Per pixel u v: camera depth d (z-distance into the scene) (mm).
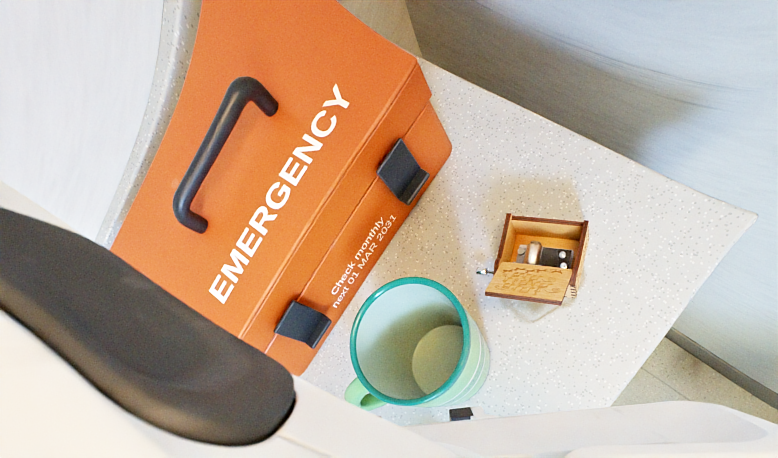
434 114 369
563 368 393
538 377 400
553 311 395
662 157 532
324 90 342
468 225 420
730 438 113
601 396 383
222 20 373
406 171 375
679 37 420
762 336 785
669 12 413
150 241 409
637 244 370
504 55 549
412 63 317
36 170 419
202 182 353
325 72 341
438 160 412
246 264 368
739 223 344
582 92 519
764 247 571
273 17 356
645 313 369
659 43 430
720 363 1036
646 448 95
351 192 359
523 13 488
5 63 391
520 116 401
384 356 385
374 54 327
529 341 403
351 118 334
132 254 417
